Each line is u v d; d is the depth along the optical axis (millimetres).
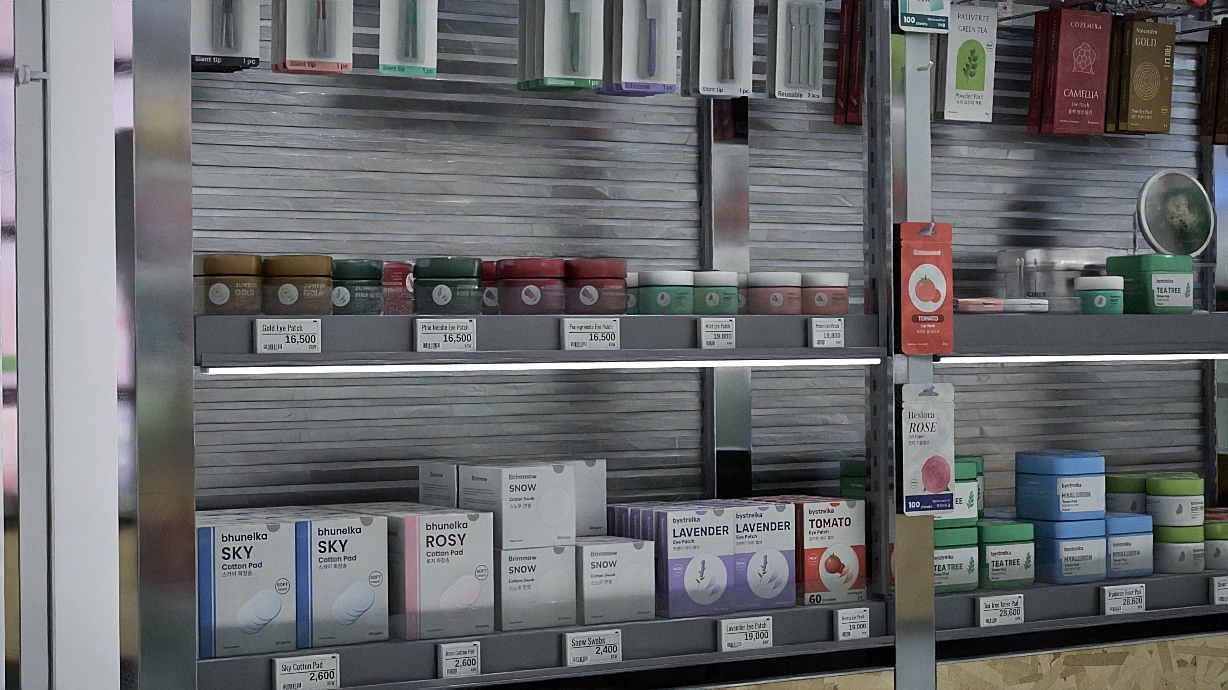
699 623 2568
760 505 2647
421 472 2619
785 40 2717
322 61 2404
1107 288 2959
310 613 2340
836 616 2660
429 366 2376
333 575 2354
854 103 2937
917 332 2695
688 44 2695
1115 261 3050
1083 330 2879
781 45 2714
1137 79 3231
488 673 2425
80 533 2459
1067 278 3119
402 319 2374
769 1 2725
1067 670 2840
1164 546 3005
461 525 2422
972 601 2780
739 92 2686
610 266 2523
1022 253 3138
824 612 2661
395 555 2407
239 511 2491
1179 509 2998
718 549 2597
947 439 2718
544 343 2464
